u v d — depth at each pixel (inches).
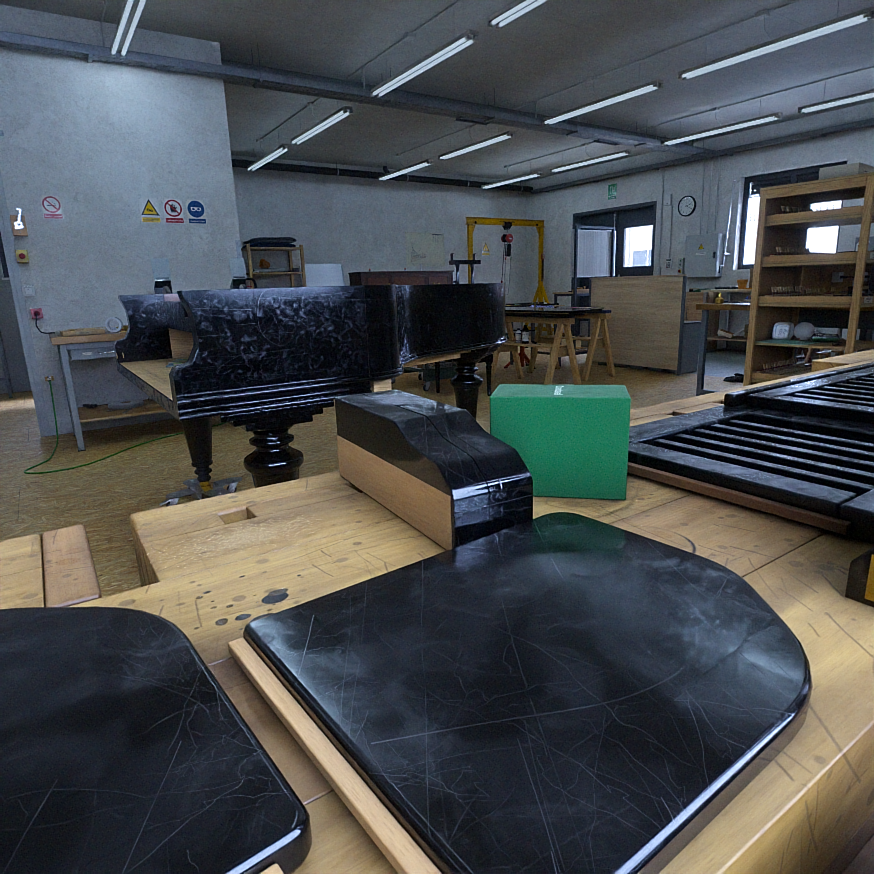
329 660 10.33
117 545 100.81
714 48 206.99
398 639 10.89
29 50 163.59
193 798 7.54
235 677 10.94
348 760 8.34
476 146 300.29
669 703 9.00
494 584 12.80
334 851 7.46
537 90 248.20
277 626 11.43
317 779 8.58
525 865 6.53
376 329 76.89
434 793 7.52
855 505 15.86
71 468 146.99
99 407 181.53
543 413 19.03
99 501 123.03
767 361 156.74
